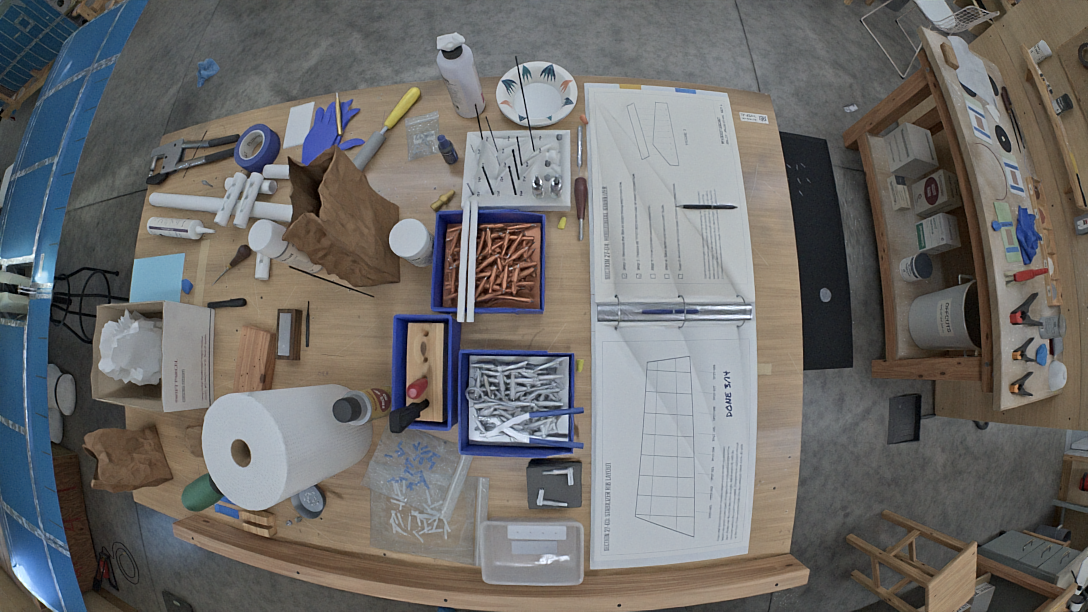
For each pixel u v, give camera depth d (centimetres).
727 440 77.2
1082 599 56.8
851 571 156.5
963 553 97.1
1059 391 83.9
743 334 79.6
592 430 78.6
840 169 181.0
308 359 80.6
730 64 187.9
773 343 80.6
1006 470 159.2
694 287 80.1
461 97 77.9
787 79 187.3
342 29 192.9
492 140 82.5
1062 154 78.4
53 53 167.2
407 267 82.7
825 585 156.0
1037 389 84.4
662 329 79.8
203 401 75.6
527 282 76.8
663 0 193.3
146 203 85.9
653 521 75.4
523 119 81.1
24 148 71.1
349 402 60.3
